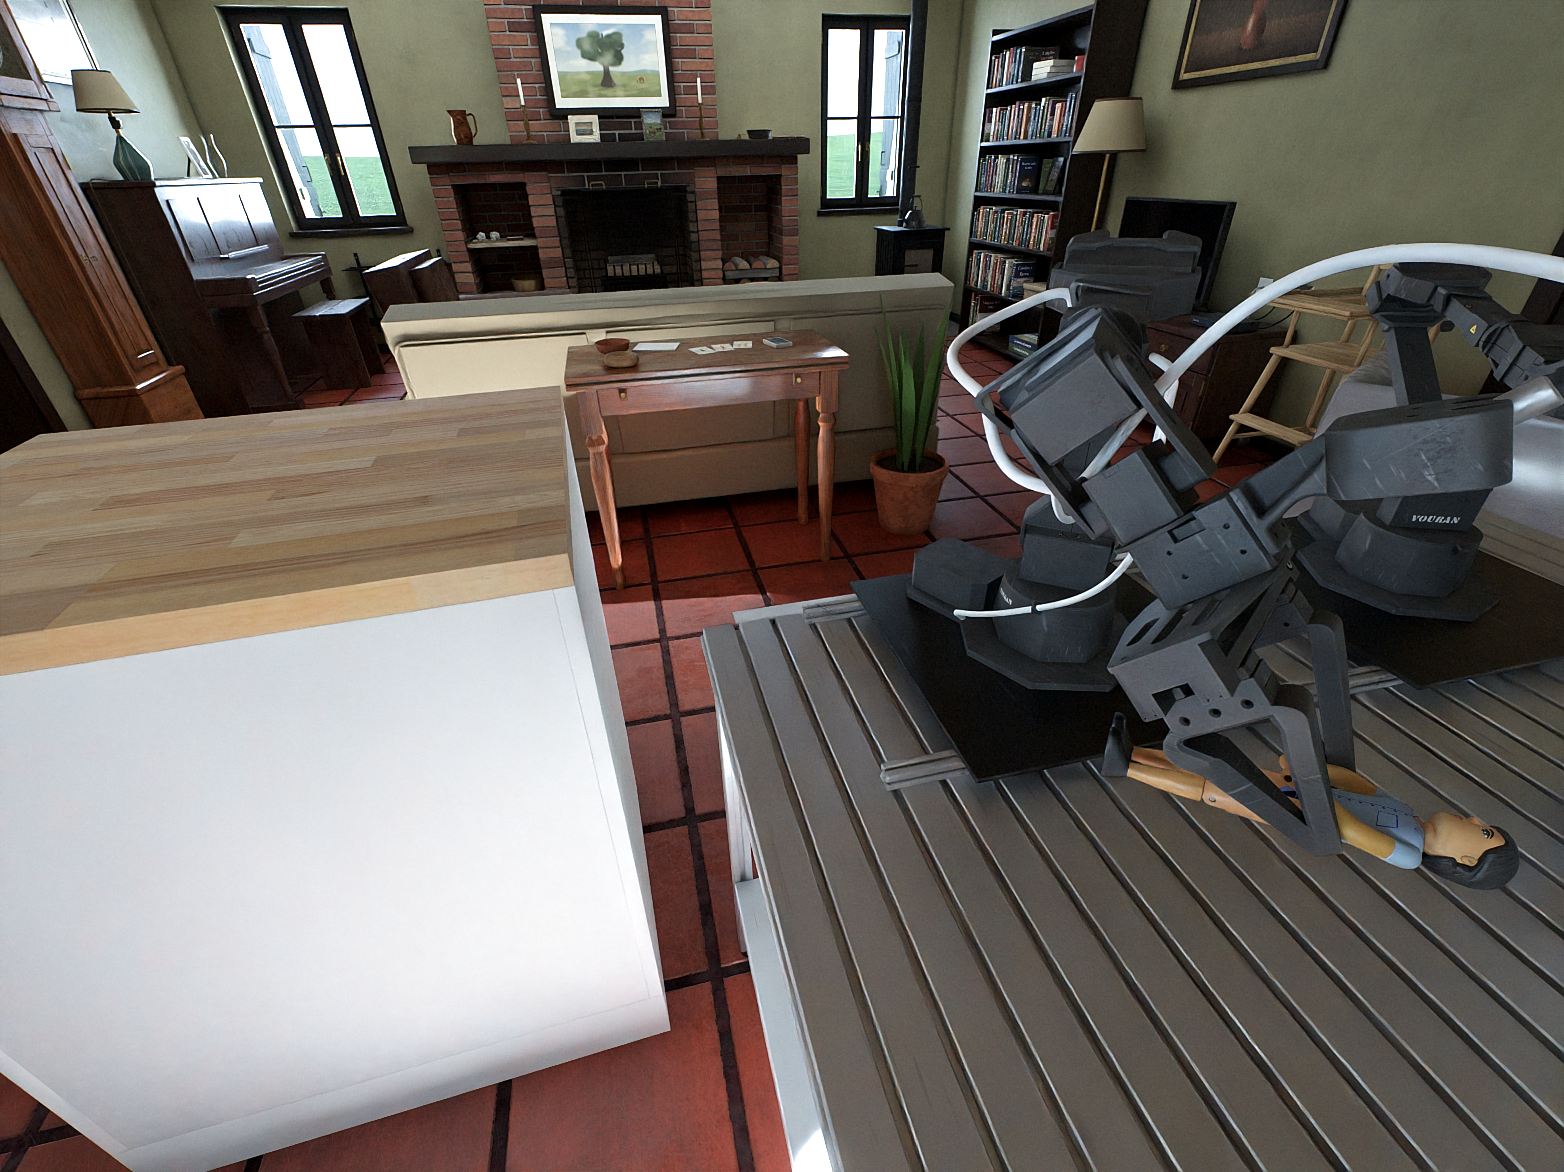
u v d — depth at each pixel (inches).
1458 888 22.55
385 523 29.27
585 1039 44.03
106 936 29.88
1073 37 165.72
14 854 26.74
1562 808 25.16
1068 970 20.58
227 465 35.63
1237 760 11.09
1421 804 25.46
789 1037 37.36
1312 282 118.82
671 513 115.18
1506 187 91.78
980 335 209.51
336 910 32.72
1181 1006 19.64
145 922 30.07
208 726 26.24
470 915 35.38
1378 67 104.42
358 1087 40.14
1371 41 104.84
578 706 30.51
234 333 164.22
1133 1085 18.00
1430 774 26.67
